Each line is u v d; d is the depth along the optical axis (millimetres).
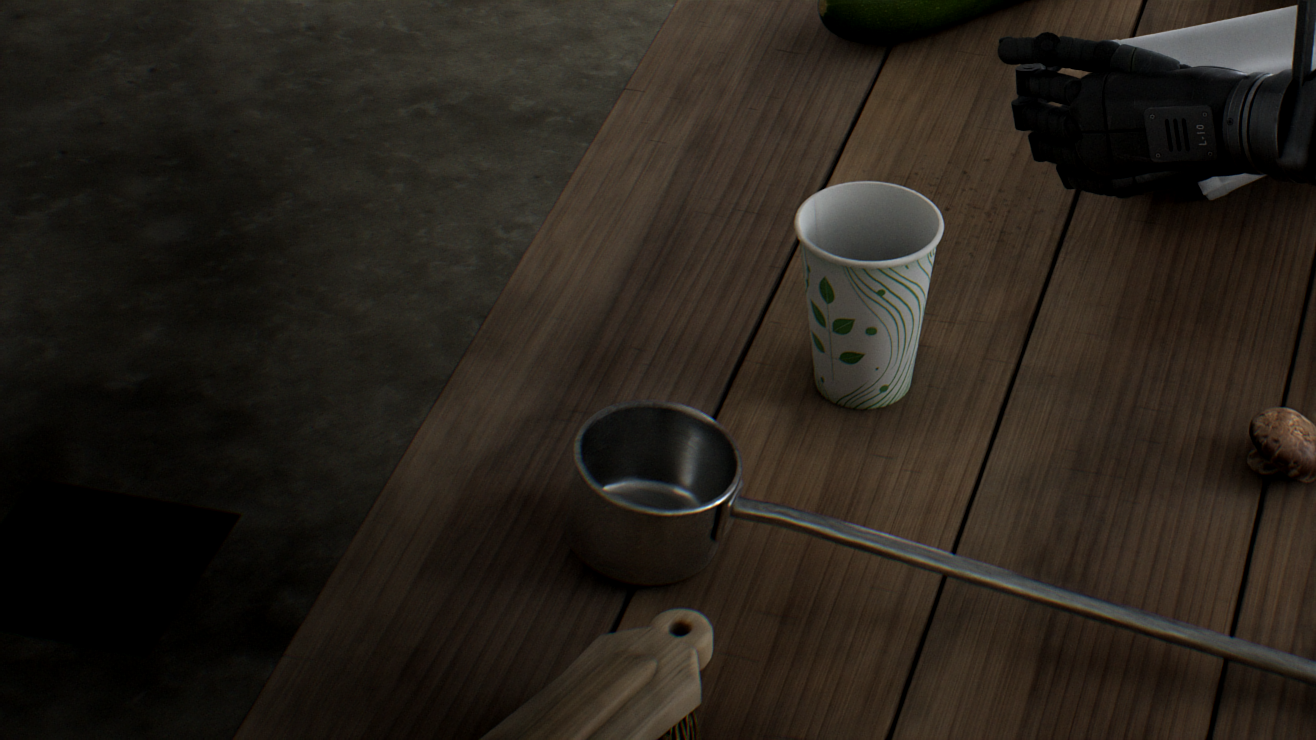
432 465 1685
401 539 1634
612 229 1881
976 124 2006
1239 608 1632
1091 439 1742
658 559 1597
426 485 1671
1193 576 1650
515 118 3527
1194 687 1579
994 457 1723
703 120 1989
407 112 3522
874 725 1541
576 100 3566
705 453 1648
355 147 3457
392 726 1519
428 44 3646
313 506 2946
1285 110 1784
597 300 1820
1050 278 1870
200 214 3330
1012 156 1977
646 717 1465
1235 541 1677
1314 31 1778
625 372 1765
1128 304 1852
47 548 2874
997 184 1950
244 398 3075
